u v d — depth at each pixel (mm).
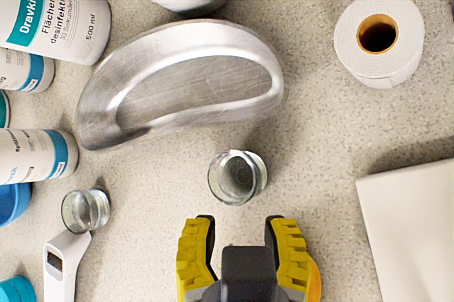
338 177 329
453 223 271
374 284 316
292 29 346
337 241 330
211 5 365
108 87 420
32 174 416
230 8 374
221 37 357
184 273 204
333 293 331
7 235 535
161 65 408
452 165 271
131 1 430
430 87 296
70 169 462
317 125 337
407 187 284
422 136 299
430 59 296
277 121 353
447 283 272
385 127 312
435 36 294
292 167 347
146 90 418
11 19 337
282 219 257
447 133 291
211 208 385
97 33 425
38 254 505
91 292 462
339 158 328
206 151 387
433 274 277
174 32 364
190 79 393
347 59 267
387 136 311
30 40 364
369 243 318
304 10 341
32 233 510
